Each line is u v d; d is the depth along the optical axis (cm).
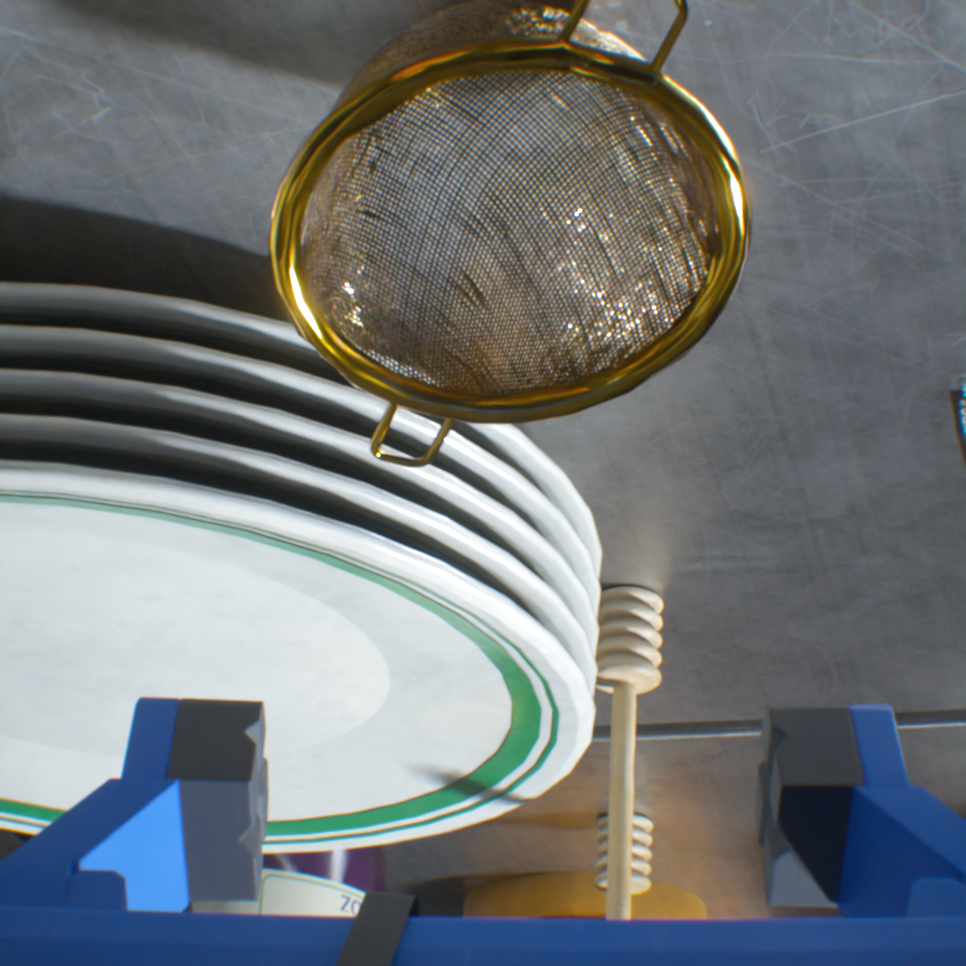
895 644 68.8
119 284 53.1
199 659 59.4
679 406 56.7
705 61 44.4
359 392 51.1
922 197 47.9
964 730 74.8
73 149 48.3
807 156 46.9
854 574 64.6
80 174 49.2
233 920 22.1
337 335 42.4
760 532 62.6
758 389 55.7
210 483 50.7
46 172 49.1
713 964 21.5
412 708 60.9
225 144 47.9
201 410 49.4
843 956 21.6
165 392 49.1
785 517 61.7
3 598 56.7
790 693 72.8
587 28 40.5
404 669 58.7
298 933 21.9
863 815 25.2
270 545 50.8
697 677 72.0
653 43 44.0
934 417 56.3
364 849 85.3
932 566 63.9
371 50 44.7
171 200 49.9
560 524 55.8
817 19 42.9
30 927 21.8
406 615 54.6
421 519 51.1
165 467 50.0
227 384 50.7
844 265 50.5
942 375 54.5
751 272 51.0
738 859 88.2
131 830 24.6
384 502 50.5
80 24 44.4
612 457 59.3
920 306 51.8
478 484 54.3
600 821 84.3
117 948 21.6
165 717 26.2
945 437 57.2
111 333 49.5
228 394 51.4
